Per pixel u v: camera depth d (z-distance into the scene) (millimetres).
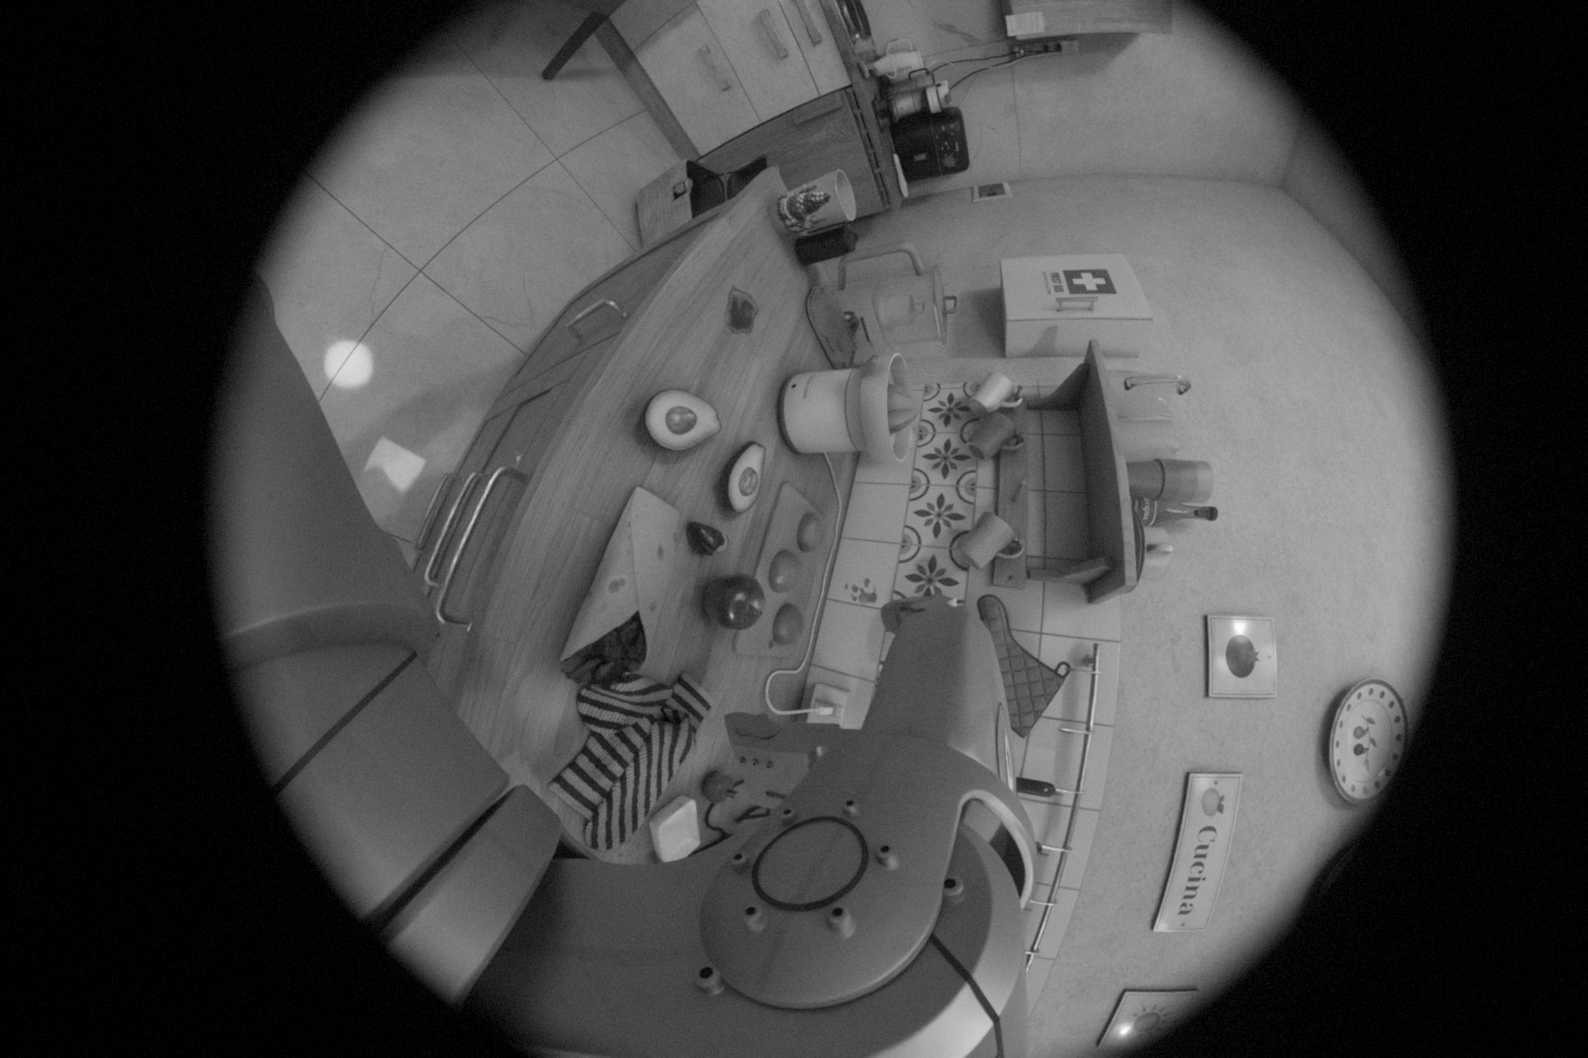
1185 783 354
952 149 1031
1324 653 305
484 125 458
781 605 571
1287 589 383
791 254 529
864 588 728
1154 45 481
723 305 404
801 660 664
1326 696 276
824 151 1002
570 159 715
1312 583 359
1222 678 389
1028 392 767
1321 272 489
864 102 800
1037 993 264
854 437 502
